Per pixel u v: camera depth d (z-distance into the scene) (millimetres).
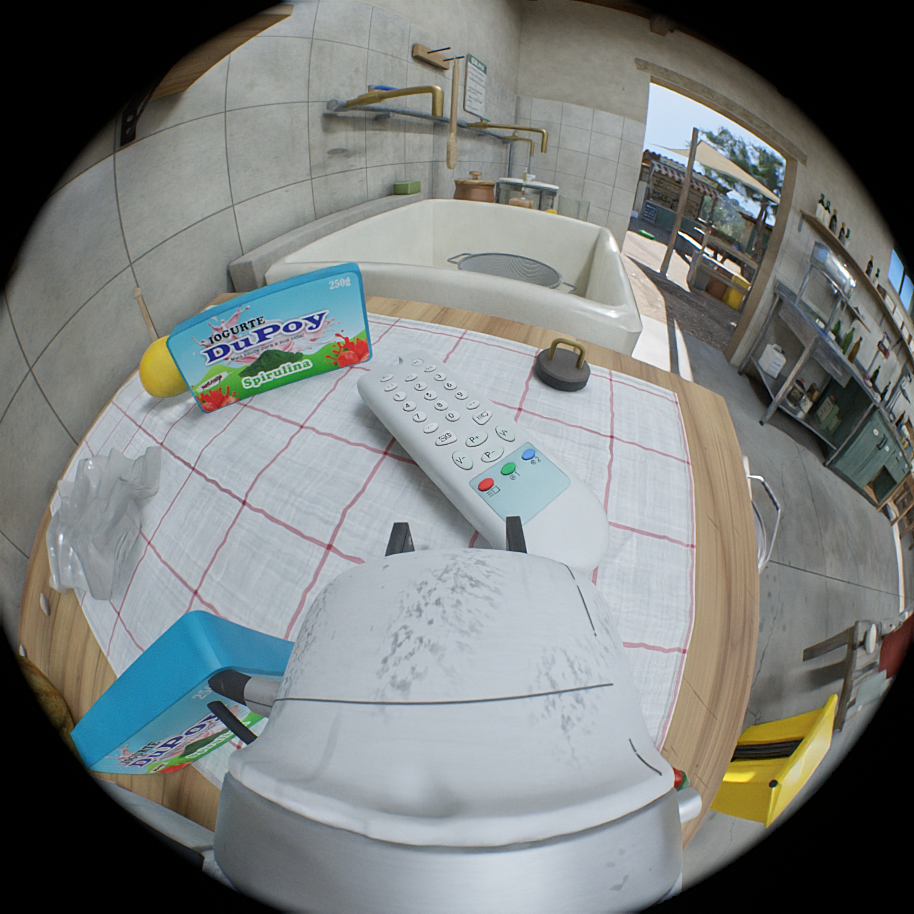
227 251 341
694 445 204
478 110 774
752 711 542
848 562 823
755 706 552
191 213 233
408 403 175
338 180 478
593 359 257
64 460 157
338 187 491
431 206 696
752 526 161
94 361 184
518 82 912
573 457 189
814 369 1409
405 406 174
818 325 886
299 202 424
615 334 286
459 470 152
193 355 162
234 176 258
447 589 53
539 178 1531
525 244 723
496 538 136
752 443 1414
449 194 975
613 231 1649
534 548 130
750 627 118
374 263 330
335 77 237
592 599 57
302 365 215
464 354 247
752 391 1765
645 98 686
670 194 7592
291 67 141
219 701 56
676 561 149
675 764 76
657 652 119
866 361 855
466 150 908
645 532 161
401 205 629
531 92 965
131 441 184
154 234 193
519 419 206
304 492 162
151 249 203
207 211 258
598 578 145
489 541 142
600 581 144
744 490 180
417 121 557
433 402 178
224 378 190
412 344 253
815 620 693
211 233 291
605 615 55
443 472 152
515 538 85
